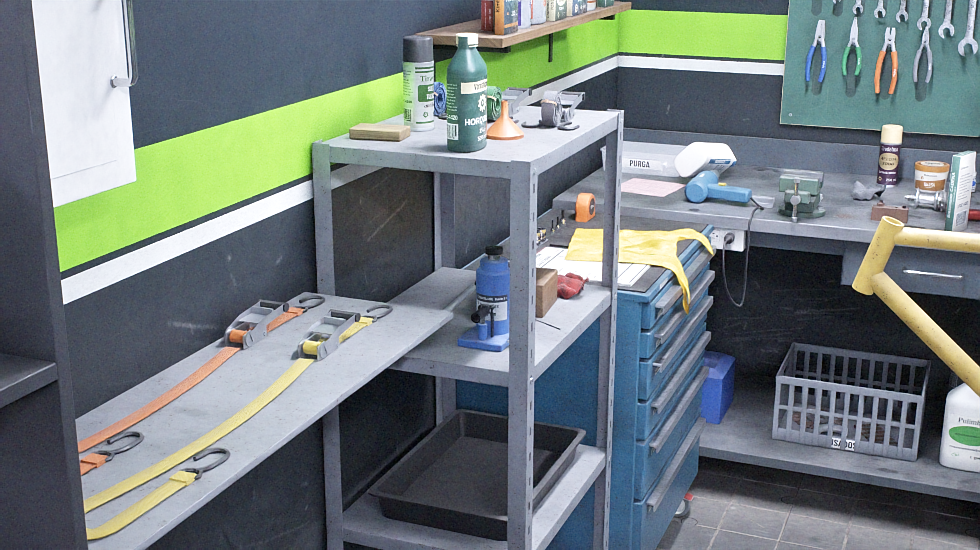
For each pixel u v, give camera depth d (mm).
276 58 2107
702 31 3883
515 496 2281
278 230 2176
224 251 2026
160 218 1858
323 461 2432
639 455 2859
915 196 3392
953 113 3656
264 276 2150
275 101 2119
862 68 3717
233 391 1827
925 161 3628
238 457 1614
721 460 3862
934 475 3390
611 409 2769
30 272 1173
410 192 2662
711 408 3700
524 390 2213
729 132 3938
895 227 2141
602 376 2768
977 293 3159
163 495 1502
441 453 2766
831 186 3654
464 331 2424
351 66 2355
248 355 1968
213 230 1990
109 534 1413
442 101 2534
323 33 2244
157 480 1550
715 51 3885
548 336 2398
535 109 2615
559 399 2873
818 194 3351
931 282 3194
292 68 2158
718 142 3944
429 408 2894
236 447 1643
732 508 3561
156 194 1842
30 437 1233
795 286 3994
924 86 3666
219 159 1983
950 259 3161
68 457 1223
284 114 2150
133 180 1600
